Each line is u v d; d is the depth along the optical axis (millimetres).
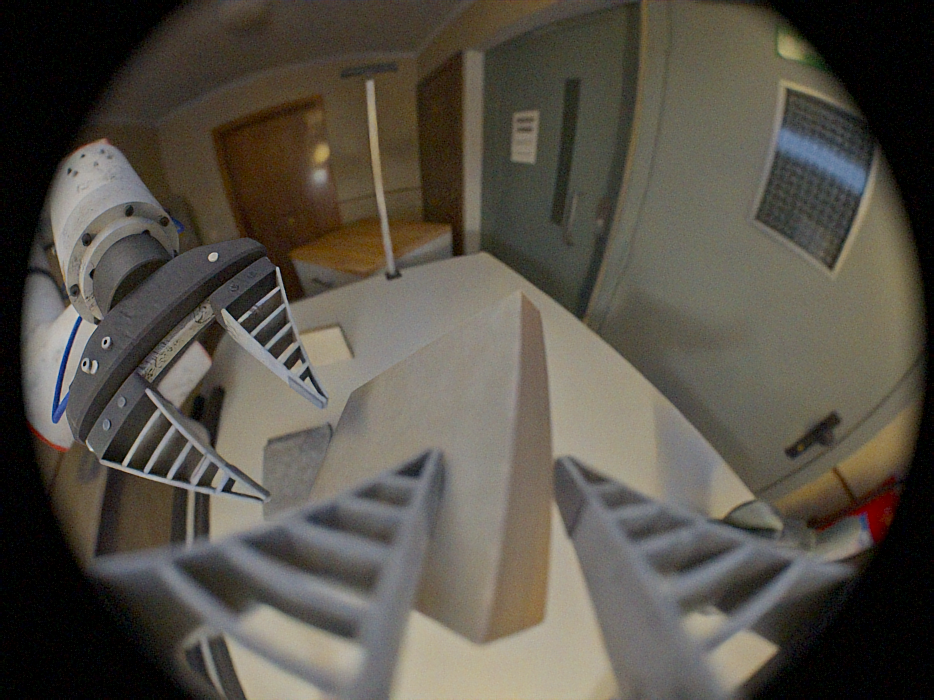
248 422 412
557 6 339
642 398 488
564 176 954
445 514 53
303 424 430
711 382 542
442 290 805
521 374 68
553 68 641
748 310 391
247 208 1566
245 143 1161
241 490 299
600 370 553
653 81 318
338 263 945
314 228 2112
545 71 681
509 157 1196
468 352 92
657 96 341
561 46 532
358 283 856
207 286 71
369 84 411
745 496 268
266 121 1149
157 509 433
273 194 1648
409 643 174
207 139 843
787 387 306
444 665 152
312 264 1053
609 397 495
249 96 837
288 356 90
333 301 769
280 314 96
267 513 271
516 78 829
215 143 916
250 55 468
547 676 131
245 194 1471
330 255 1027
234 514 261
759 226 293
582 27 400
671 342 655
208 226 1322
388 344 613
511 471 50
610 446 410
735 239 368
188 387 286
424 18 707
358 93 1343
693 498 303
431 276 880
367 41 882
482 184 1537
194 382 304
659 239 579
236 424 402
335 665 122
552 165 971
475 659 161
